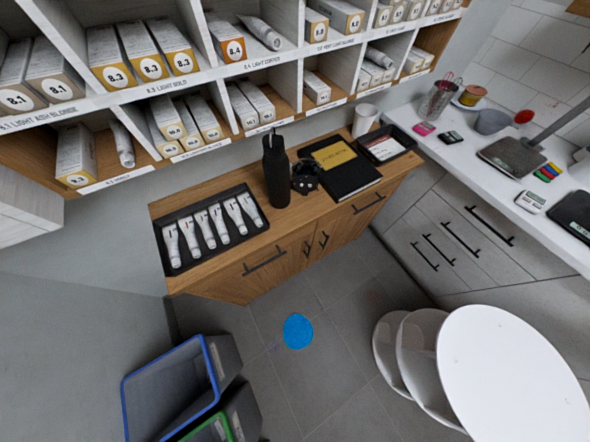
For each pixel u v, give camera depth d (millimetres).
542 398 610
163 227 589
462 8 477
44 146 339
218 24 320
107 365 719
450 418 761
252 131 435
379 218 1360
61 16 244
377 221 1396
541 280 699
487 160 744
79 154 341
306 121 722
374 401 1080
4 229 289
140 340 918
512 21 814
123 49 300
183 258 545
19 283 590
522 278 745
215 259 549
